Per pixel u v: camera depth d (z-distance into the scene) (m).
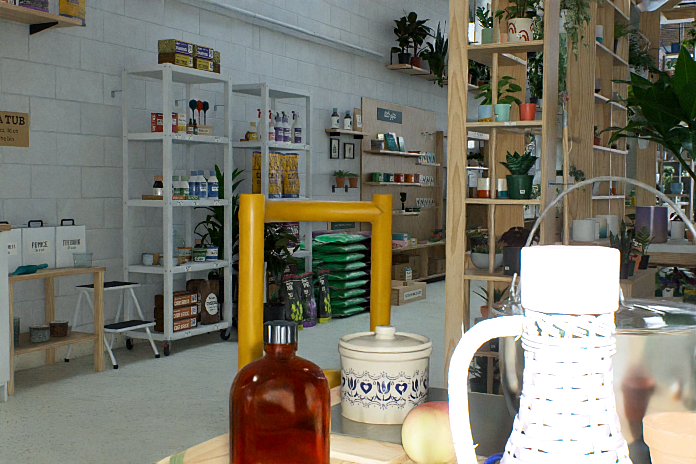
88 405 4.338
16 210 5.092
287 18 7.647
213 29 6.709
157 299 5.727
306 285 6.821
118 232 5.854
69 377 4.966
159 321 5.719
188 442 3.725
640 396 1.005
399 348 1.224
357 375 1.241
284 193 6.926
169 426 3.971
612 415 0.330
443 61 10.000
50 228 4.923
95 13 5.602
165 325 5.617
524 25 3.824
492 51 3.952
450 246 3.982
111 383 4.823
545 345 0.331
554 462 0.323
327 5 8.267
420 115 10.271
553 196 3.898
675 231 5.988
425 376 1.261
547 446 0.326
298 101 7.856
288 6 7.655
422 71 9.728
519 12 3.873
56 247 4.971
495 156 4.030
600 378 0.326
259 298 2.752
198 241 6.088
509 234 3.867
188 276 6.339
